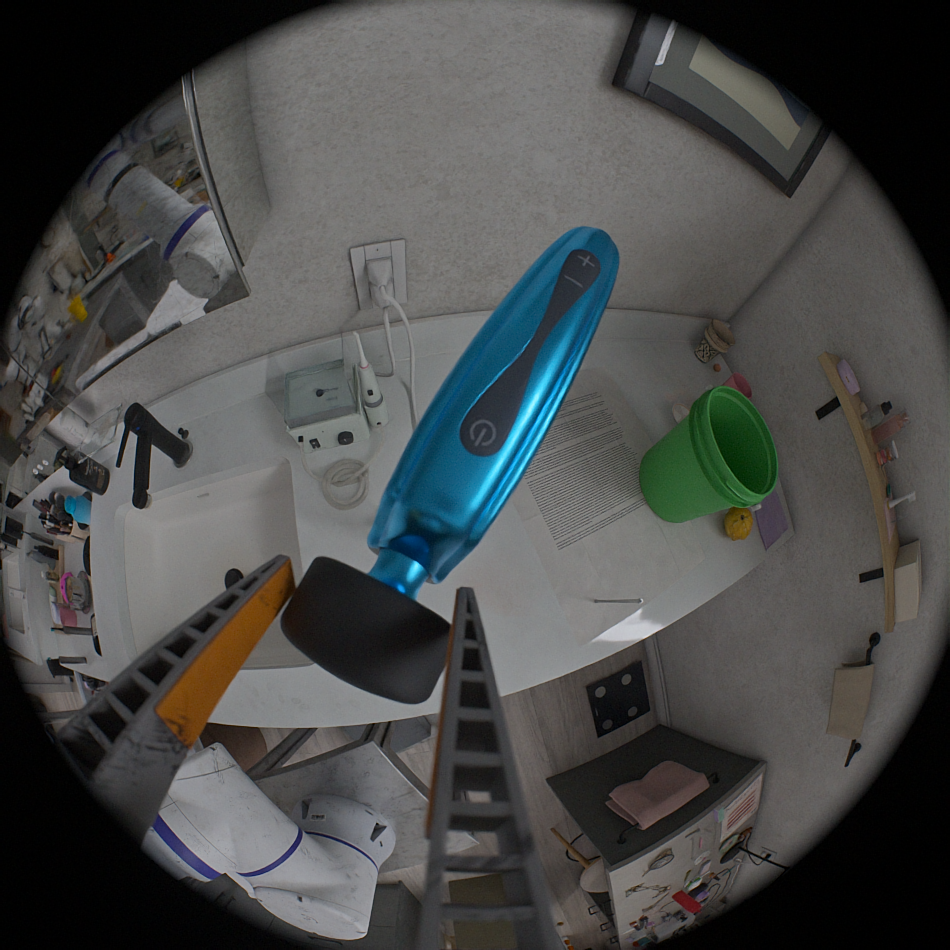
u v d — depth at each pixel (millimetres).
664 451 460
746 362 626
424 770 1024
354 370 454
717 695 818
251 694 349
